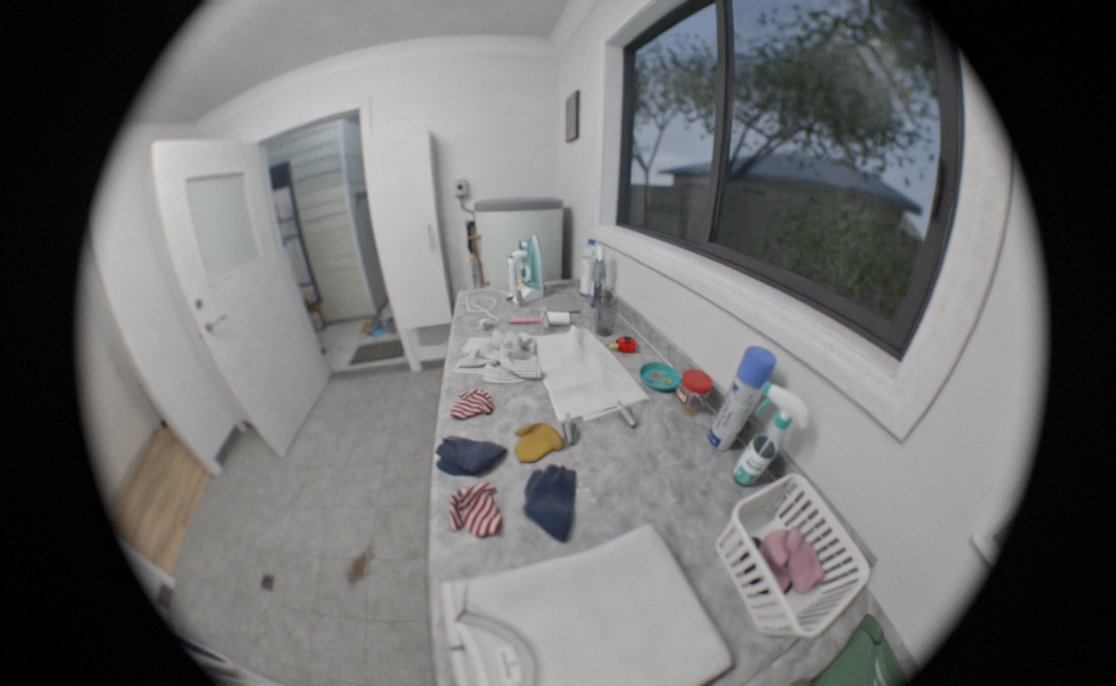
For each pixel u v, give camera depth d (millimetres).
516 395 674
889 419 219
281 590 563
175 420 643
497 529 372
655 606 249
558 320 974
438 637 221
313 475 1177
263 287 1202
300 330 1611
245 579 498
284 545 762
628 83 863
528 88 1369
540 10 844
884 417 227
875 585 165
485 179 1617
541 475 456
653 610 245
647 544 321
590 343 890
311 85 896
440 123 1346
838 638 133
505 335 796
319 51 695
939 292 144
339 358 2268
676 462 497
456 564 322
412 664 516
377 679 412
